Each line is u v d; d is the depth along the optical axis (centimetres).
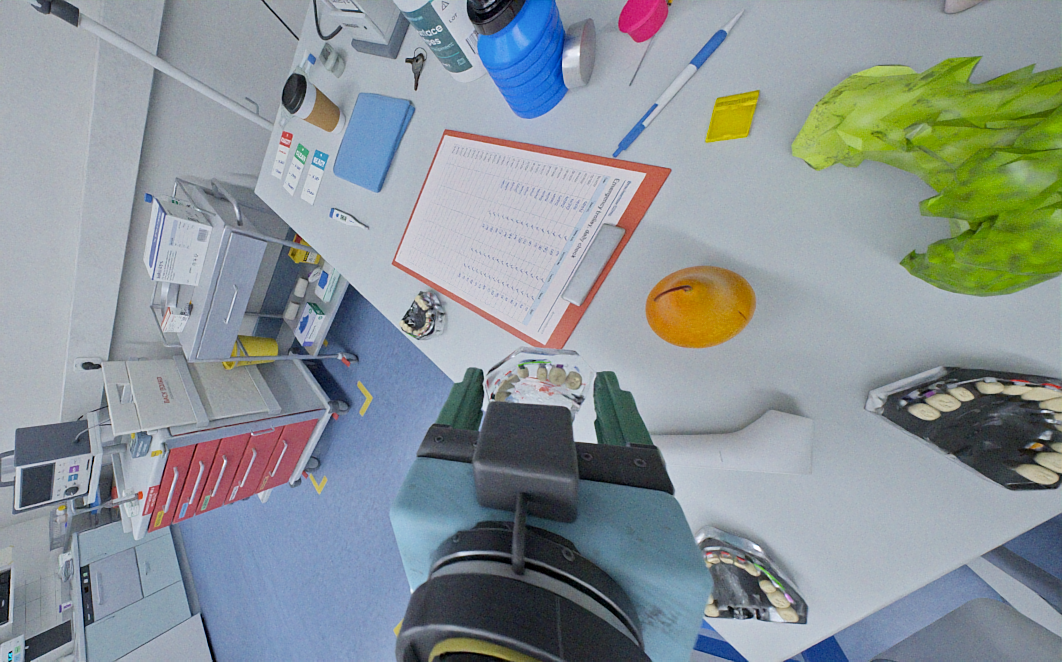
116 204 119.2
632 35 31.7
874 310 23.2
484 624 6.9
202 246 115.6
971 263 16.5
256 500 273.0
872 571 23.0
